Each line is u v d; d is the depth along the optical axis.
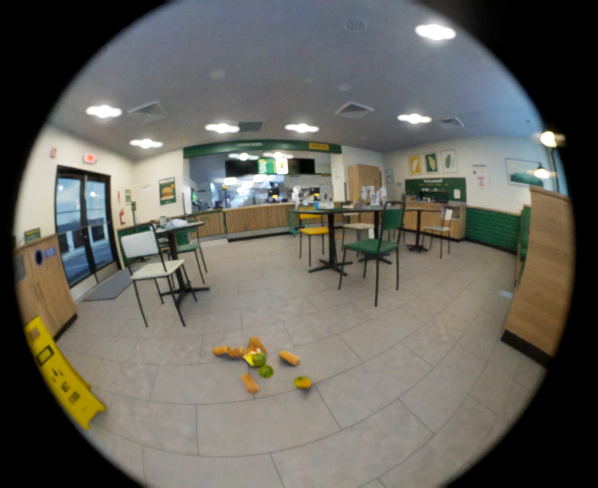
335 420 0.484
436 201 3.668
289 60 1.223
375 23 0.404
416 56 0.694
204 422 0.440
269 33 0.714
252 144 4.004
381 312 1.220
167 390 0.559
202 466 0.204
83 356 0.431
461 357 0.569
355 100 2.164
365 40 0.723
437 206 3.332
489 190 2.102
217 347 0.894
